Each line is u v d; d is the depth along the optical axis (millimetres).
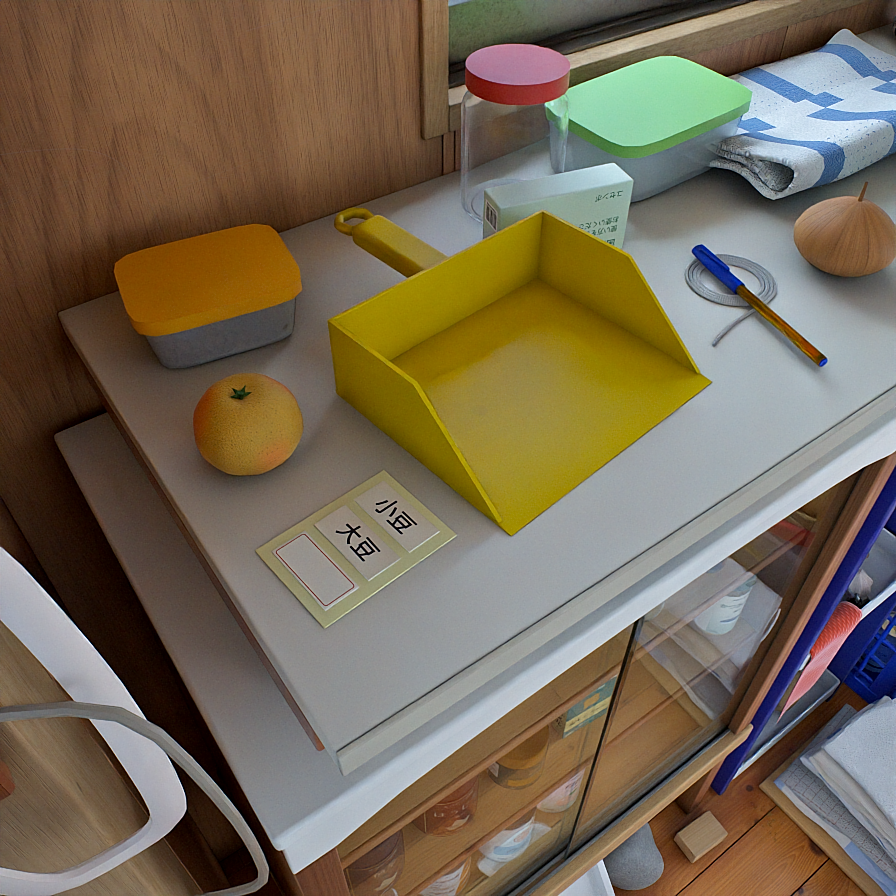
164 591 553
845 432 534
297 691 400
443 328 585
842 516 819
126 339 587
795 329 594
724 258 654
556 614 430
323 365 566
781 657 1001
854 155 705
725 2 882
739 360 570
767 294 620
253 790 461
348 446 513
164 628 533
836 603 974
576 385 546
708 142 733
